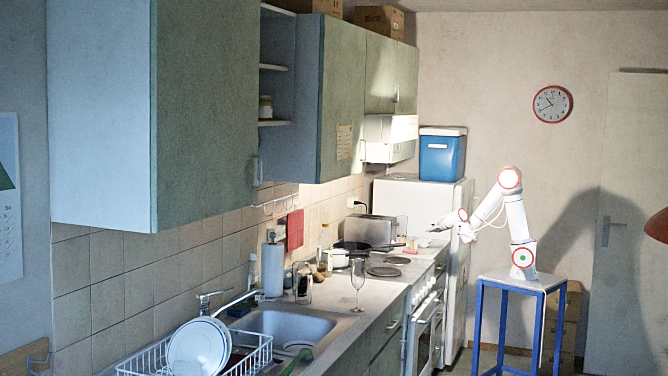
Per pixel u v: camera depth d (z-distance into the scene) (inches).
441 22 179.48
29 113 64.47
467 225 140.74
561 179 173.26
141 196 63.63
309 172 104.22
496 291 182.71
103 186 65.11
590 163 170.27
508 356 181.59
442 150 165.97
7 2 60.82
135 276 82.34
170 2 62.68
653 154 159.41
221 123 73.58
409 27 182.71
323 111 102.87
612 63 165.65
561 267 175.83
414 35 182.48
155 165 62.75
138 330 83.75
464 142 174.90
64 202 67.09
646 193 160.95
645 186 160.84
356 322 100.92
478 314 143.04
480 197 181.28
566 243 174.68
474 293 184.95
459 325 175.37
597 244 166.02
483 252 182.74
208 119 70.90
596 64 167.00
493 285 140.16
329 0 108.29
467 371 170.57
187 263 93.55
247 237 110.57
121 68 62.75
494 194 141.42
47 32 65.39
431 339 141.66
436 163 166.96
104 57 63.30
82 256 72.94
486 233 181.84
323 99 102.47
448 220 142.02
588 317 168.80
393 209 167.80
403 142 152.33
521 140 175.70
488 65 176.45
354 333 96.11
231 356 83.18
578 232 173.28
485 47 176.17
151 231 64.01
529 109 174.06
